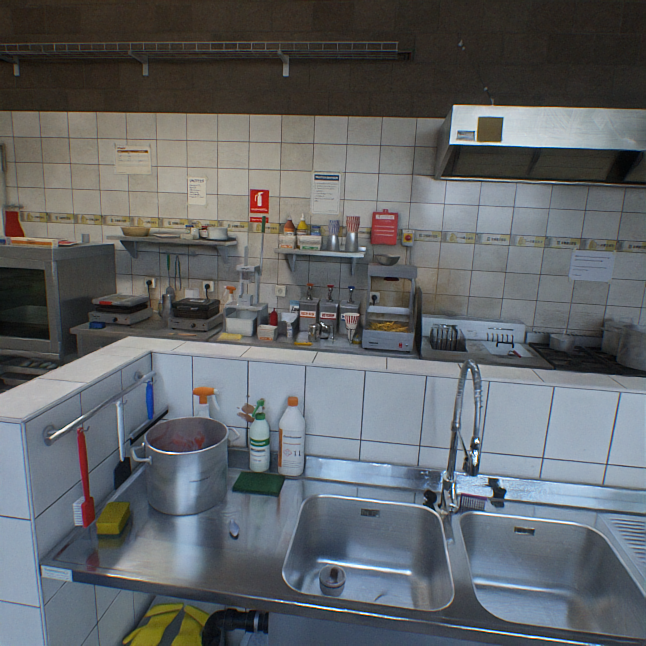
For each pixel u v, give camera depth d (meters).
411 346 3.013
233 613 1.456
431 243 3.517
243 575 1.127
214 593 1.066
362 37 3.301
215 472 1.366
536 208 3.371
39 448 1.107
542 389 1.474
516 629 0.999
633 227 3.310
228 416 1.637
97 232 3.848
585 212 3.333
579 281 3.432
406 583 1.449
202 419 1.527
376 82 3.349
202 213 3.700
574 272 3.422
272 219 3.637
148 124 3.614
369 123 3.403
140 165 3.684
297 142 3.496
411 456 1.577
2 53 3.493
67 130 3.708
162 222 3.758
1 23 3.614
